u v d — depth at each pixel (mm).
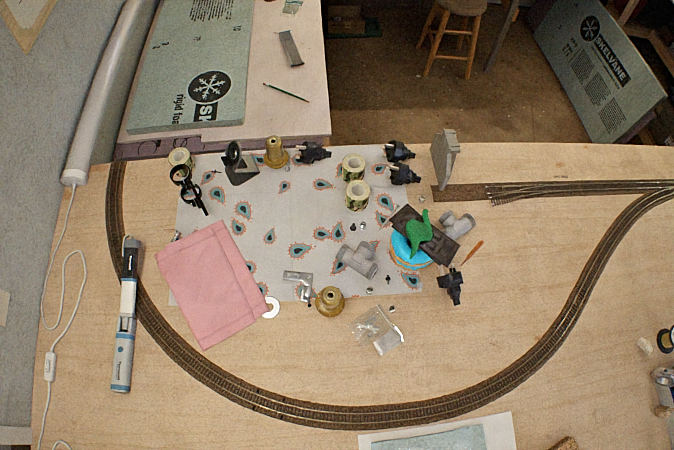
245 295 784
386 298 791
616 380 713
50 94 812
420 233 741
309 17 1407
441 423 688
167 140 1165
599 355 738
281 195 885
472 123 2331
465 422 684
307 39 1349
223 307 771
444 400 702
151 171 909
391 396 710
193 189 808
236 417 686
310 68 1284
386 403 704
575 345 749
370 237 846
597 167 946
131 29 1121
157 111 1162
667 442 643
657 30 2095
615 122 2101
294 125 1178
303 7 1435
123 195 880
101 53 1056
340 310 763
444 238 766
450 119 2338
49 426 649
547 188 903
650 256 838
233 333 750
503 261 829
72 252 809
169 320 760
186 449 655
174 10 1390
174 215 860
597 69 2185
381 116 2331
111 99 1142
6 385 599
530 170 932
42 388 681
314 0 1456
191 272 799
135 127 1135
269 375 722
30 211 745
